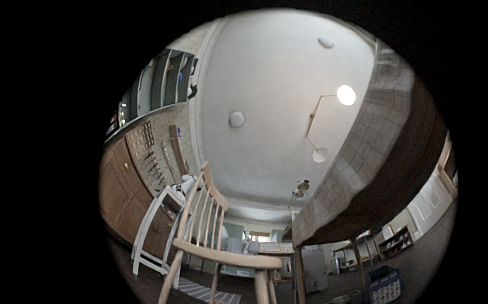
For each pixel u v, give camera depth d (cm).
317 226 37.6
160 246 56.9
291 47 60.6
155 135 59.3
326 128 183.9
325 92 128.5
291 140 207.1
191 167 180.8
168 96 43.0
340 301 36.9
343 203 28.7
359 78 83.4
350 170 26.9
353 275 115.8
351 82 97.9
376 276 35.5
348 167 28.0
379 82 8.3
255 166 252.0
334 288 83.1
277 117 171.6
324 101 142.6
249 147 215.3
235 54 63.9
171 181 120.5
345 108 145.3
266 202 354.3
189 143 151.5
